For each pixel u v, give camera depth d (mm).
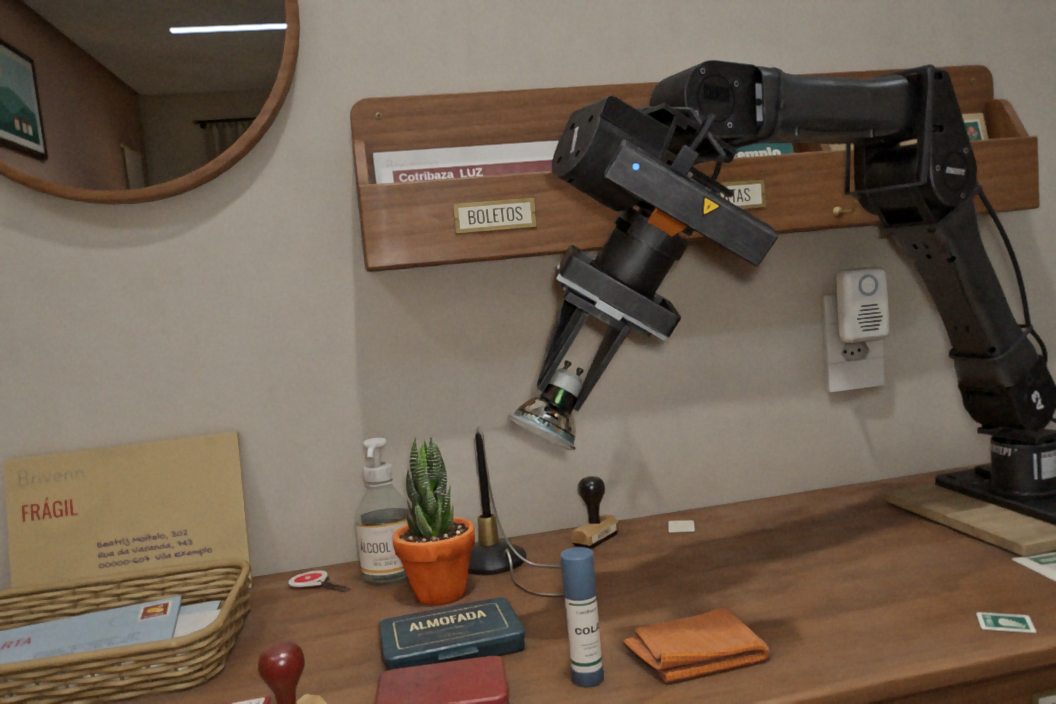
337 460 898
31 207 819
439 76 884
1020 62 1015
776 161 882
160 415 859
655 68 928
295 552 898
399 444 909
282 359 878
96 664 626
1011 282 1039
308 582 839
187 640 637
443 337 908
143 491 843
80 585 793
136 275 843
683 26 930
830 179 896
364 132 862
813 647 620
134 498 841
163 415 860
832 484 1015
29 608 788
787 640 635
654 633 636
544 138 899
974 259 764
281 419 883
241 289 864
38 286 826
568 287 649
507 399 928
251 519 886
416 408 910
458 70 887
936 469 1042
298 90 858
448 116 877
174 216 845
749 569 780
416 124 872
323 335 884
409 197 812
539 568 833
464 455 924
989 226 1026
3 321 823
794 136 679
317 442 892
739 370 979
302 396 885
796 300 985
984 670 581
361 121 861
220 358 866
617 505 964
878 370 1004
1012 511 828
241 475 863
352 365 892
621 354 949
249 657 693
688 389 969
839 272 965
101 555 829
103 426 849
